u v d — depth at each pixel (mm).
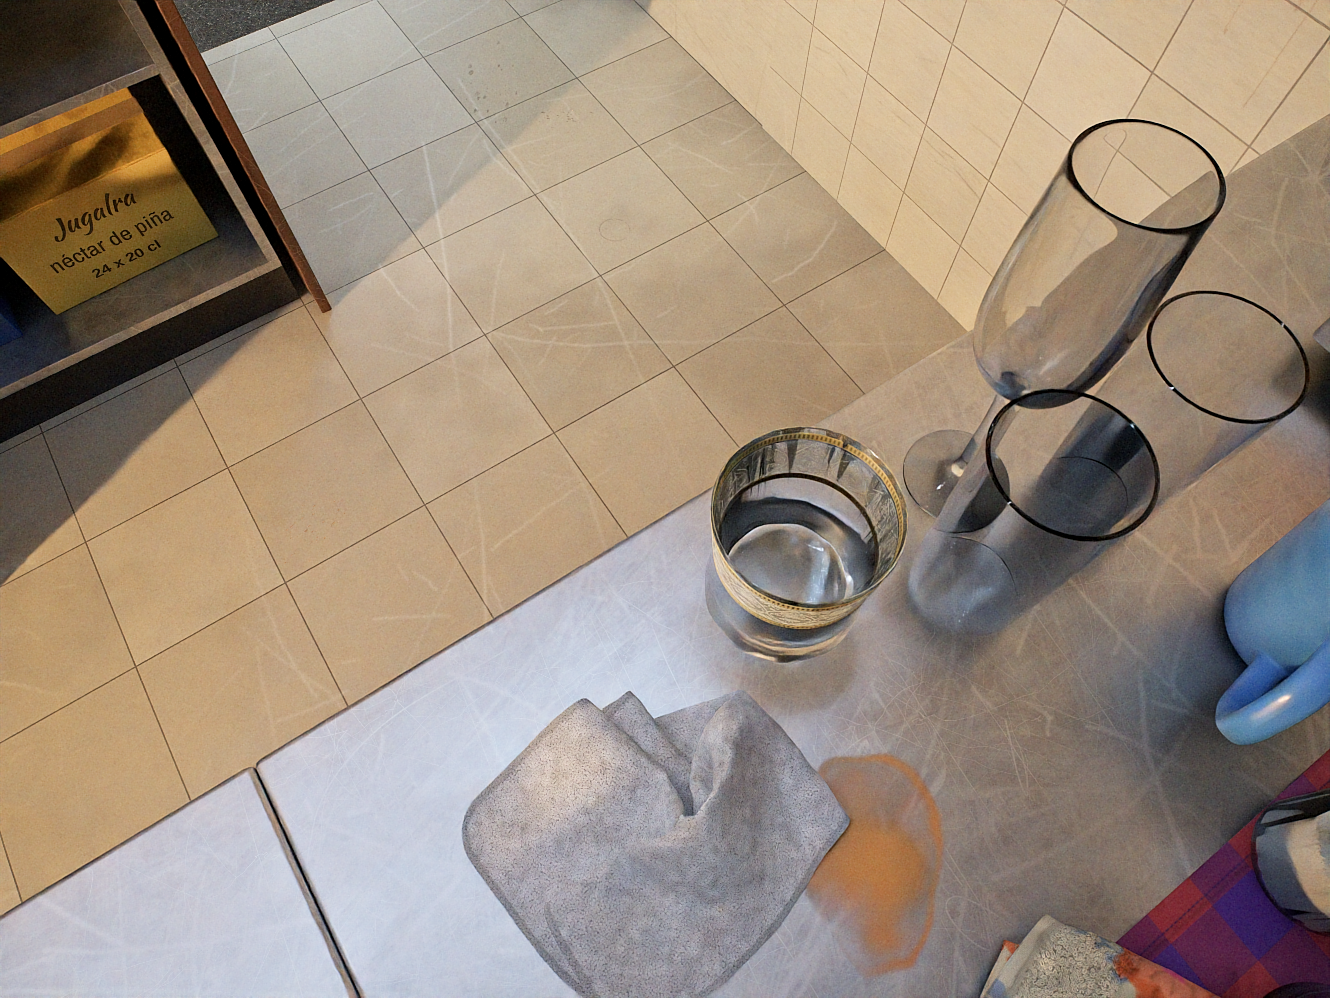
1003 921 385
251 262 1521
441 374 1586
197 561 1425
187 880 391
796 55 1641
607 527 1454
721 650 439
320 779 411
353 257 1705
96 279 1466
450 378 1582
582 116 1878
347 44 1981
